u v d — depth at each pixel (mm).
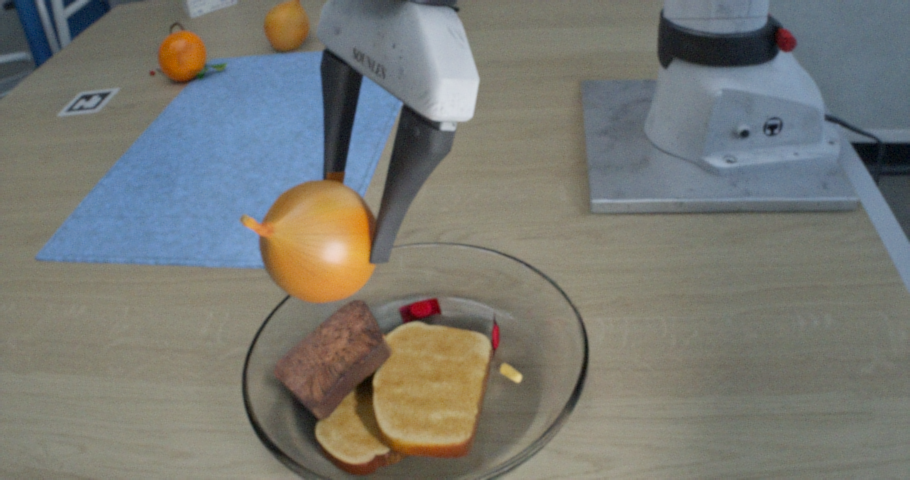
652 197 728
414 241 735
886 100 1934
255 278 712
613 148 809
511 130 895
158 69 1178
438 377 541
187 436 557
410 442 493
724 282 640
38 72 1285
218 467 531
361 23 417
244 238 761
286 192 447
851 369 540
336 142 473
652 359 578
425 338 575
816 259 650
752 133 749
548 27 1155
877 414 501
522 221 744
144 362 629
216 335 650
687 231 704
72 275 745
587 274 669
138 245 770
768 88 722
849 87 1929
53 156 982
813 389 530
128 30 1402
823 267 640
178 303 691
